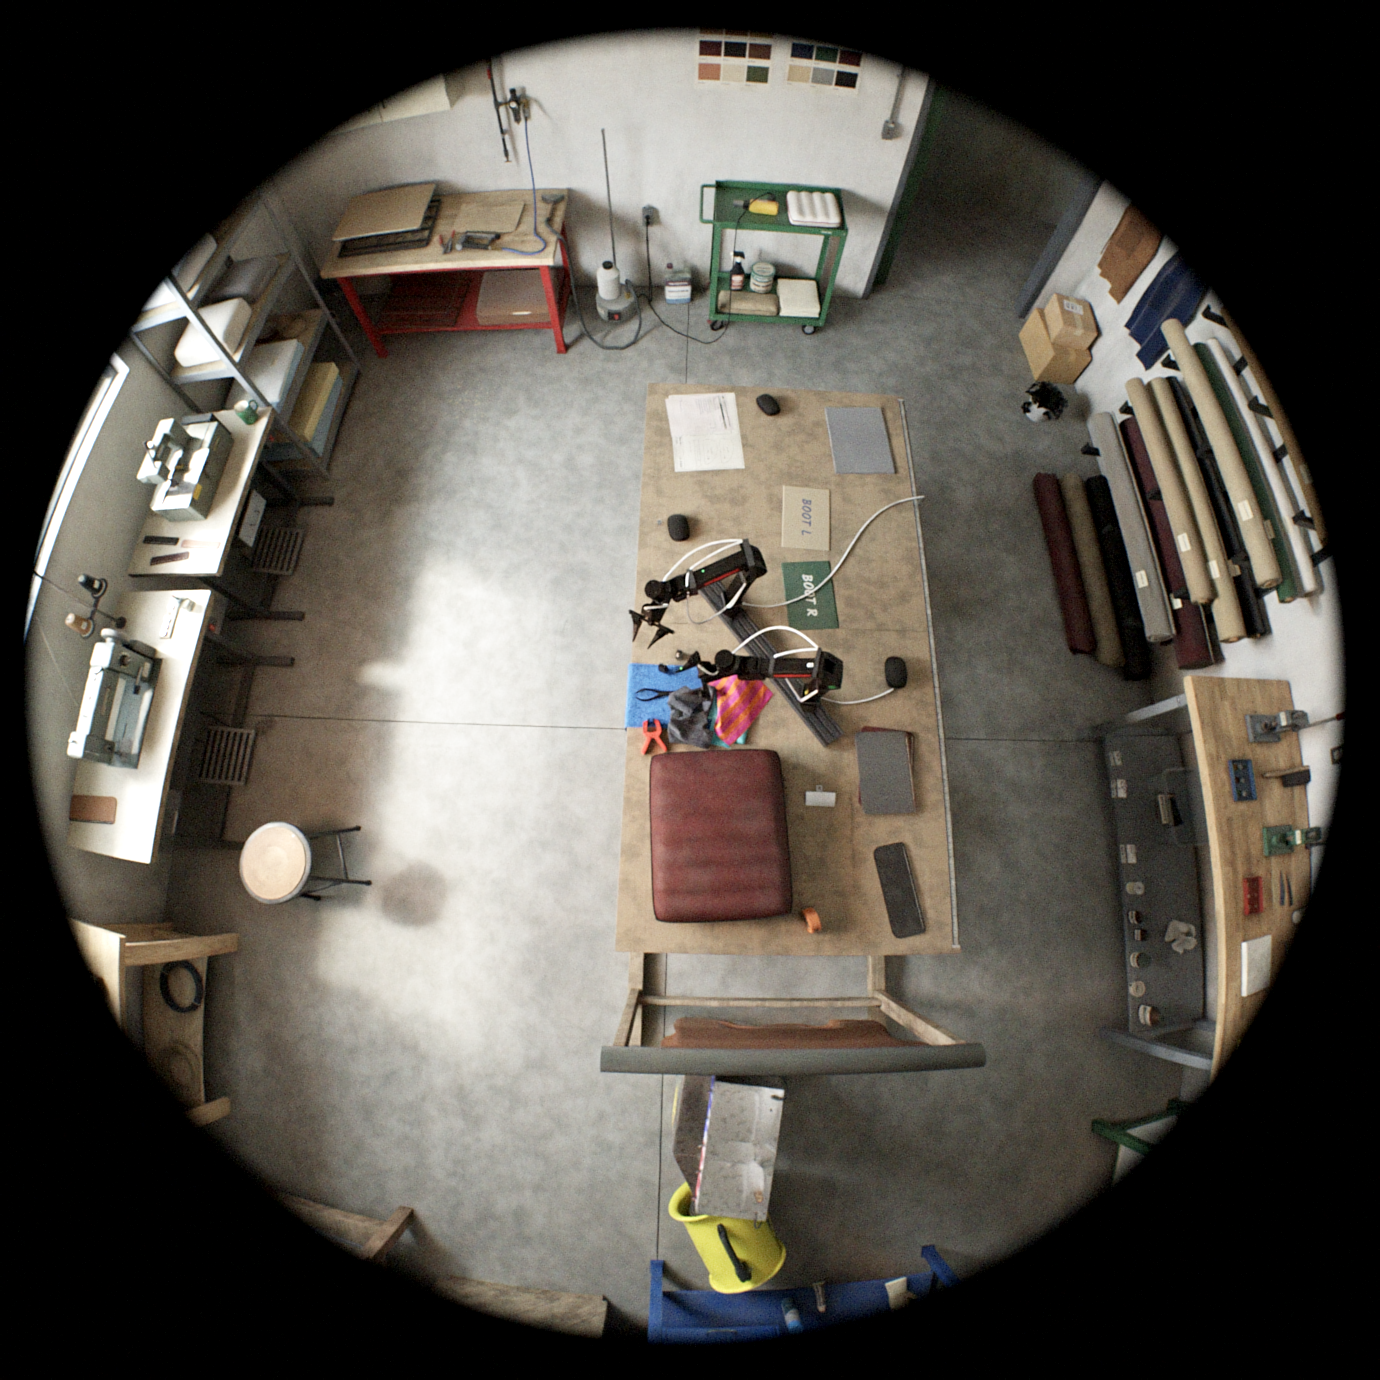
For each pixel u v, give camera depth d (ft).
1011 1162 7.853
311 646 10.108
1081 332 11.099
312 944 8.654
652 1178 7.813
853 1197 7.743
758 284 11.872
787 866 6.192
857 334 12.488
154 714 7.161
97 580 6.929
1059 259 11.165
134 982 7.715
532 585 10.521
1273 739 6.796
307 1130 7.797
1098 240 10.484
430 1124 7.942
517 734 9.720
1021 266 13.510
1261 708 6.998
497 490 11.097
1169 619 8.778
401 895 8.927
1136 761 9.195
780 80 8.318
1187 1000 8.041
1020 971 8.735
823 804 6.664
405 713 9.787
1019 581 10.744
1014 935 8.900
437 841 9.187
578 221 11.222
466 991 8.541
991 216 14.144
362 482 11.129
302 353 9.910
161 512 7.751
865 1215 7.655
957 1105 8.143
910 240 13.600
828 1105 8.155
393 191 9.912
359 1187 7.576
